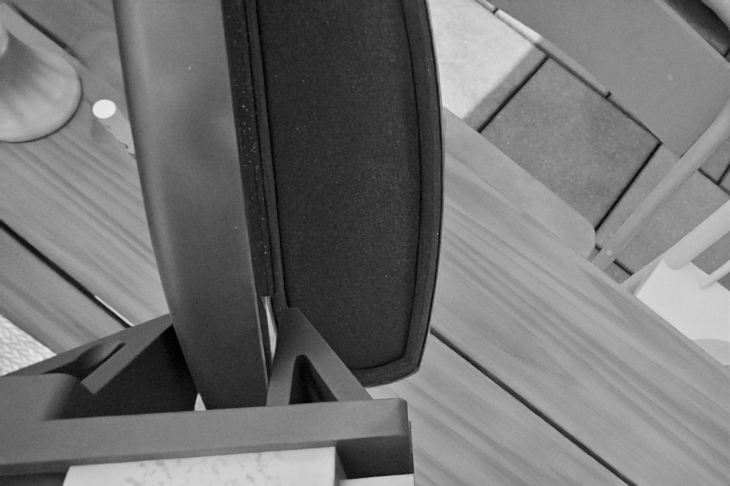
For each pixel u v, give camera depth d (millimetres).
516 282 387
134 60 85
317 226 169
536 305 386
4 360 313
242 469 75
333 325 175
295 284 169
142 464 74
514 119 1285
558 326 385
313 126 162
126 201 352
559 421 370
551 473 360
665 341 398
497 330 377
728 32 1474
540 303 387
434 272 173
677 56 497
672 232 1289
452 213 391
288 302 170
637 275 834
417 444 349
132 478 72
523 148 1271
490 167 727
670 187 554
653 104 558
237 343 105
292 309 126
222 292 100
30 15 370
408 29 164
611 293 399
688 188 1327
